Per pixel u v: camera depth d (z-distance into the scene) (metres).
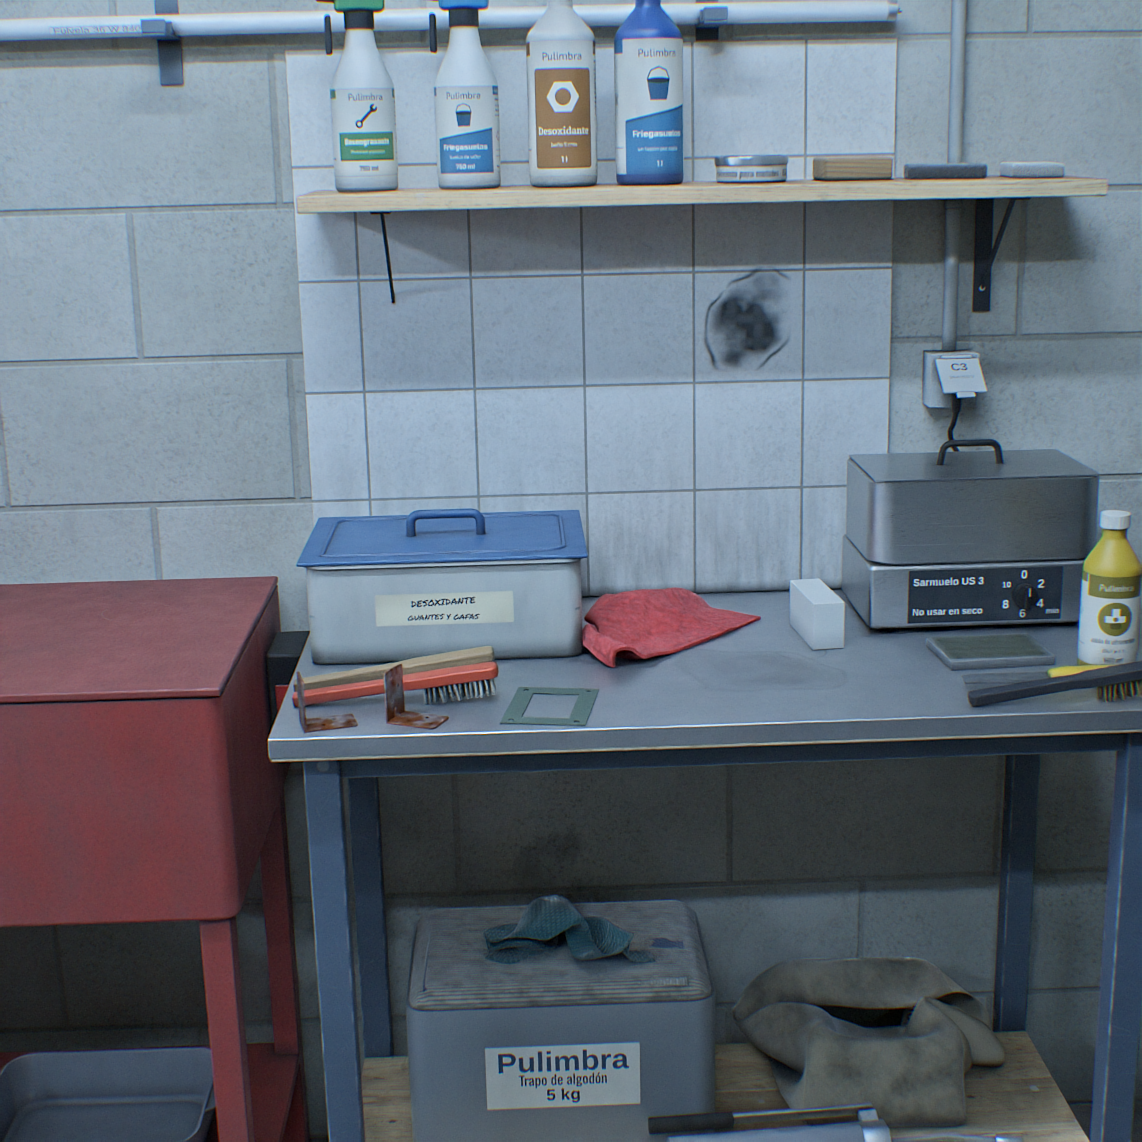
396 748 1.870
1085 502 2.156
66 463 2.328
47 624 2.134
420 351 2.302
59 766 1.890
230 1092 2.013
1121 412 2.368
